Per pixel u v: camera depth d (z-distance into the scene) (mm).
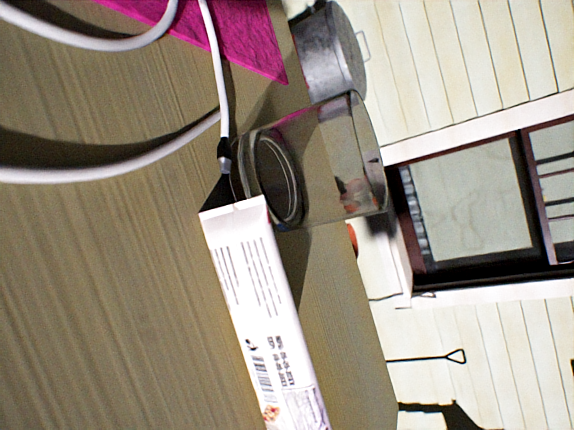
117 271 127
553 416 1797
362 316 410
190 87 197
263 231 157
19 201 103
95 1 147
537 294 1682
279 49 359
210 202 189
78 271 114
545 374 1766
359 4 1725
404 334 2044
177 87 186
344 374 313
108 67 146
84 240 119
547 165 1713
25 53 114
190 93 196
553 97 1475
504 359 1841
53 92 120
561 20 1416
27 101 112
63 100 123
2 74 106
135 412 121
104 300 120
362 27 1744
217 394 160
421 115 1731
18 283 97
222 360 168
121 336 123
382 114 1802
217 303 175
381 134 1835
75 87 129
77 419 103
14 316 95
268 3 361
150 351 132
